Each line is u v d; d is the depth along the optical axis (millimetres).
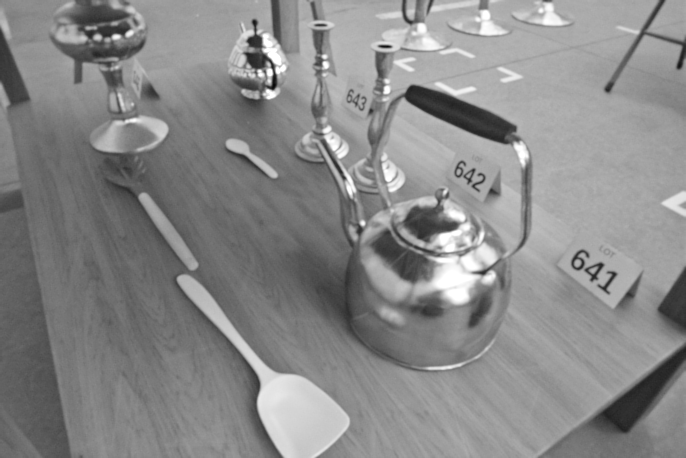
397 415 475
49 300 580
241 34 1089
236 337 519
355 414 474
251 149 877
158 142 875
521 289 615
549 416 478
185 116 974
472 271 468
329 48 1545
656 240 1051
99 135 864
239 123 956
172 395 485
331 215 727
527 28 2276
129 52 765
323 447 427
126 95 843
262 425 463
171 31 2102
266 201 751
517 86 1714
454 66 1855
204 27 2159
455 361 504
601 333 562
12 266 936
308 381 479
